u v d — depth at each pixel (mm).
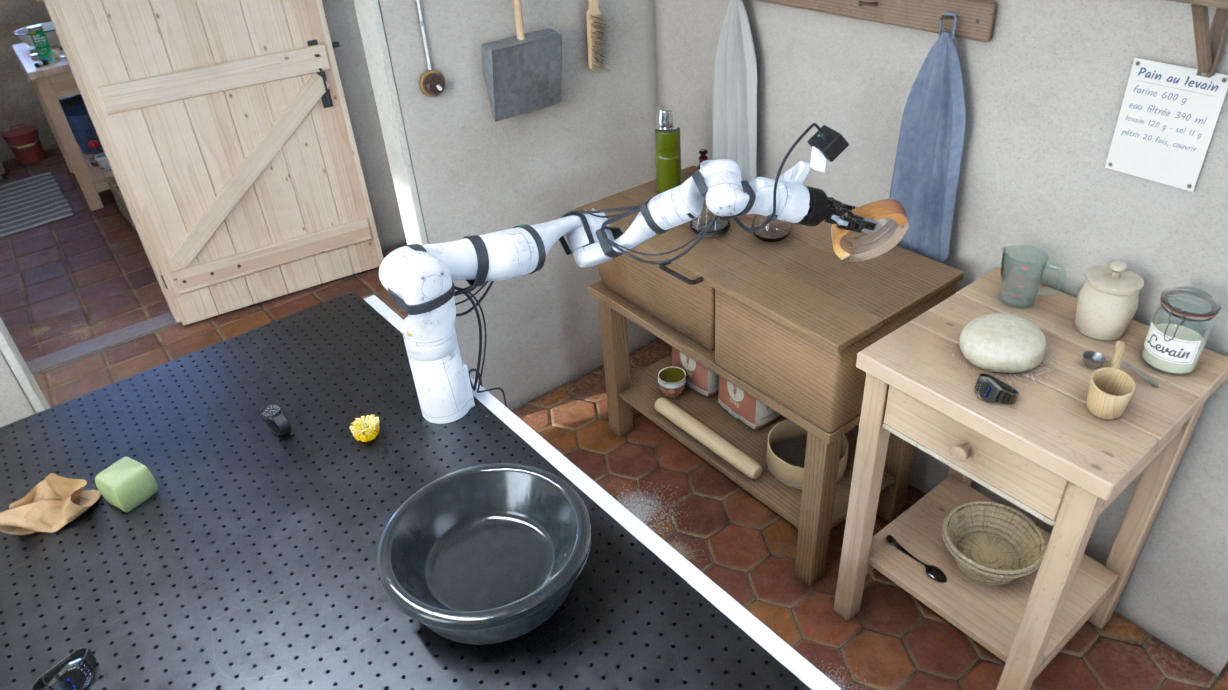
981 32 1703
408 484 1380
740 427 2414
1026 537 1896
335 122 3364
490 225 2467
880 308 1763
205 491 1389
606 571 1203
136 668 1097
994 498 2195
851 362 1733
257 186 3316
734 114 2331
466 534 1230
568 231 1630
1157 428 1395
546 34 2223
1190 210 1534
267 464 1441
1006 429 1417
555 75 2295
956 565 1920
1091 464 1332
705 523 2345
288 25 3106
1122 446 1364
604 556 1227
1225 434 1639
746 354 1934
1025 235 1828
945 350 1624
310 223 3502
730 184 1482
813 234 2072
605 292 2382
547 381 2892
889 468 2220
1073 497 1370
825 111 2148
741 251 2016
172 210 3184
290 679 1074
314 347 1754
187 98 3020
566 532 1173
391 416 1539
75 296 3705
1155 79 1489
